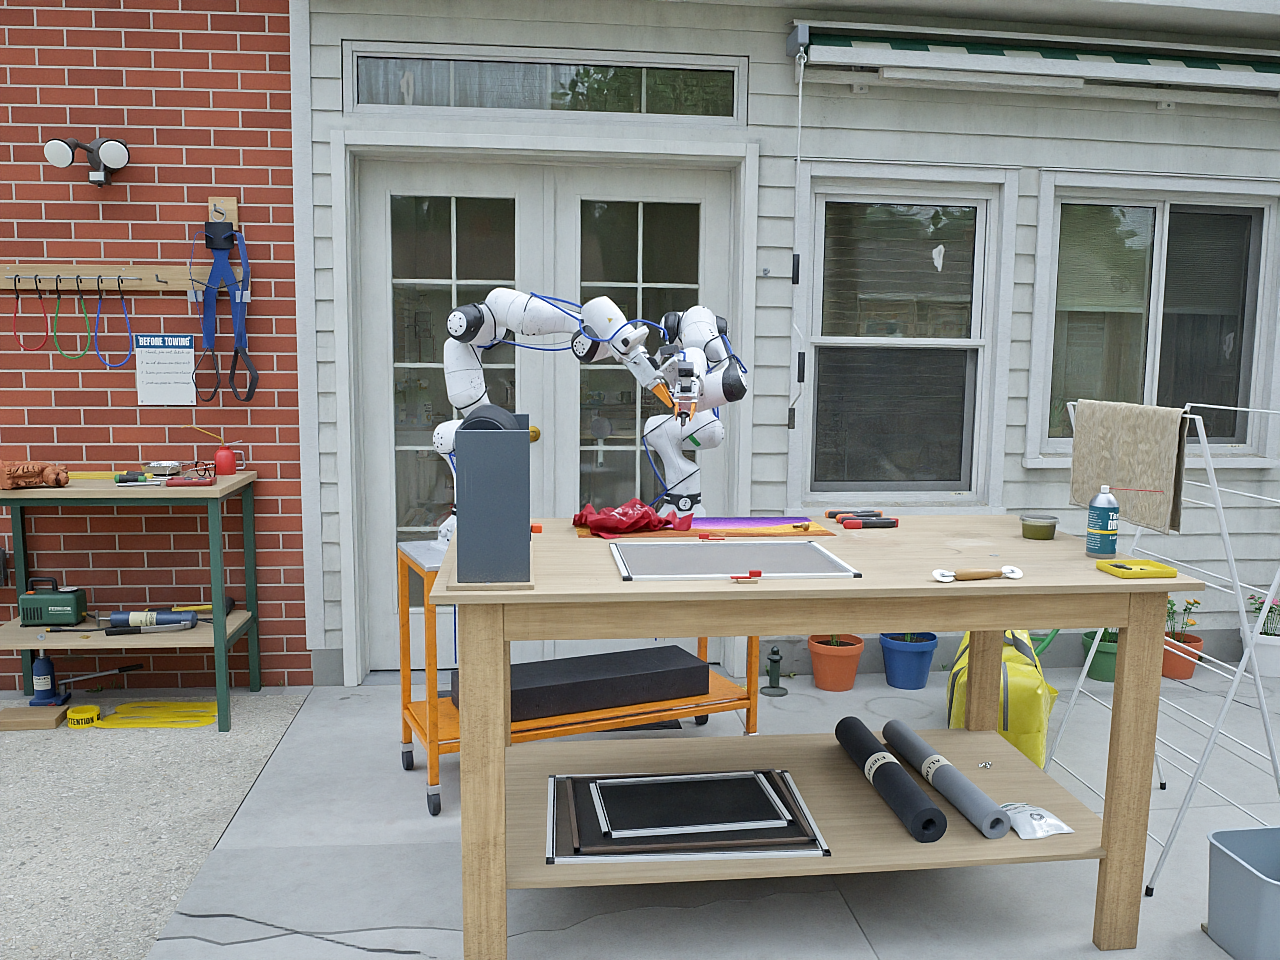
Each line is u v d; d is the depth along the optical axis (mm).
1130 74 3988
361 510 4162
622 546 2499
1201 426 2424
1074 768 3380
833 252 8345
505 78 5015
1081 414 2935
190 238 3836
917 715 3867
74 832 2838
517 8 3866
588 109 5664
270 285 3891
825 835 2391
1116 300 4531
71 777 3199
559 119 3947
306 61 3798
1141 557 4446
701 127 4011
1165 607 2241
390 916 2456
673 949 2339
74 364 3847
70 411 3867
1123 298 4534
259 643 4036
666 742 2948
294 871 2658
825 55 3848
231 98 3789
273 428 3961
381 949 2319
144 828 2874
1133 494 2671
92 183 3681
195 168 3806
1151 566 2322
